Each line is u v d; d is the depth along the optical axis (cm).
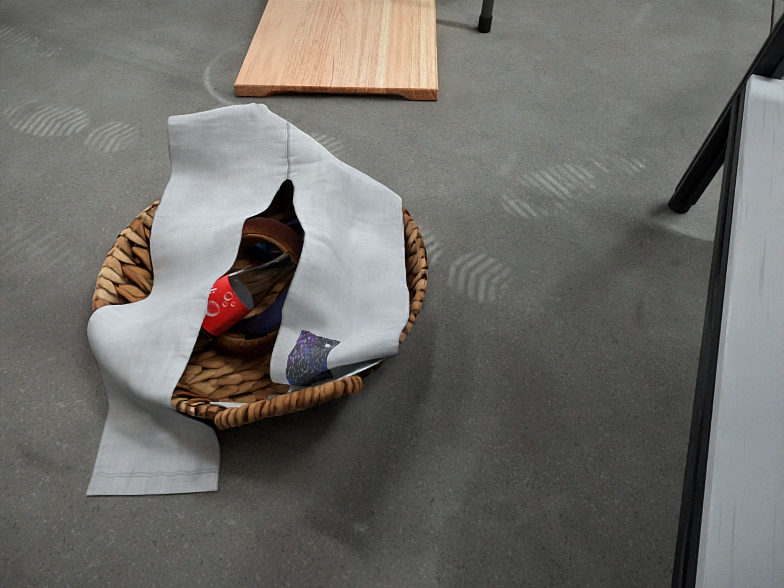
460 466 55.0
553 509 52.3
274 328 56.9
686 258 73.0
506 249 74.2
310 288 55.2
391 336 51.6
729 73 102.9
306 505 52.6
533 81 101.4
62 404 59.5
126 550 50.1
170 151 69.9
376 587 48.1
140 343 53.6
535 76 102.6
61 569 49.2
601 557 49.7
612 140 89.8
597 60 106.2
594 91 99.2
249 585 48.3
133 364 52.7
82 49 109.2
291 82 96.6
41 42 111.0
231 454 55.9
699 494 33.0
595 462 55.3
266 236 60.6
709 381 38.3
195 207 68.9
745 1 122.3
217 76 102.8
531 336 65.1
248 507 52.5
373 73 98.5
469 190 81.9
